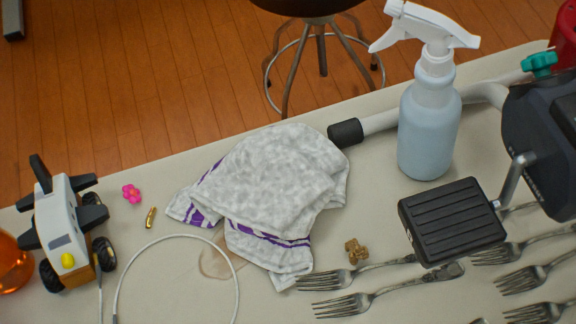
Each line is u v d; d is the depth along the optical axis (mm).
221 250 783
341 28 1983
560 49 709
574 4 705
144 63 1998
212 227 798
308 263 738
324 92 1848
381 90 897
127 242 809
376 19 1987
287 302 739
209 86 1913
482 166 810
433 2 1999
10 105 1965
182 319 743
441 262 644
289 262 757
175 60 1990
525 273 726
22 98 1976
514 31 1893
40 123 1910
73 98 1951
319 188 748
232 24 2049
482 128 842
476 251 650
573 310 696
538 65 583
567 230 740
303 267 739
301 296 742
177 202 826
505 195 644
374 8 2015
